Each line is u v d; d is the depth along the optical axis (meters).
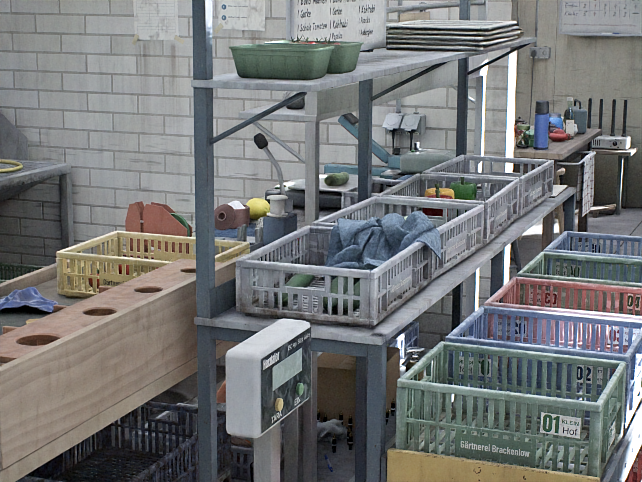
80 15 5.734
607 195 9.743
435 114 5.222
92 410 2.476
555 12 9.637
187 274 2.984
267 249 2.832
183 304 2.790
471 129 5.183
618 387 2.726
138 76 5.680
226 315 2.740
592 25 9.544
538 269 3.738
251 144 5.543
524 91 9.828
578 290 3.487
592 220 9.177
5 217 6.074
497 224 3.549
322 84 2.586
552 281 3.448
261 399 2.208
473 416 2.874
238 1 5.440
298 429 3.517
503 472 2.534
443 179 3.818
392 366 4.513
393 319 2.714
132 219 3.851
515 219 3.799
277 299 2.741
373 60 3.192
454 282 3.043
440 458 2.577
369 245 2.988
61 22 5.771
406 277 2.835
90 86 5.778
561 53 9.676
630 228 8.900
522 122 7.907
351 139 5.375
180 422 3.596
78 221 5.929
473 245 3.319
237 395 2.211
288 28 2.958
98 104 5.779
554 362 2.789
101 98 5.768
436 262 3.061
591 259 3.743
